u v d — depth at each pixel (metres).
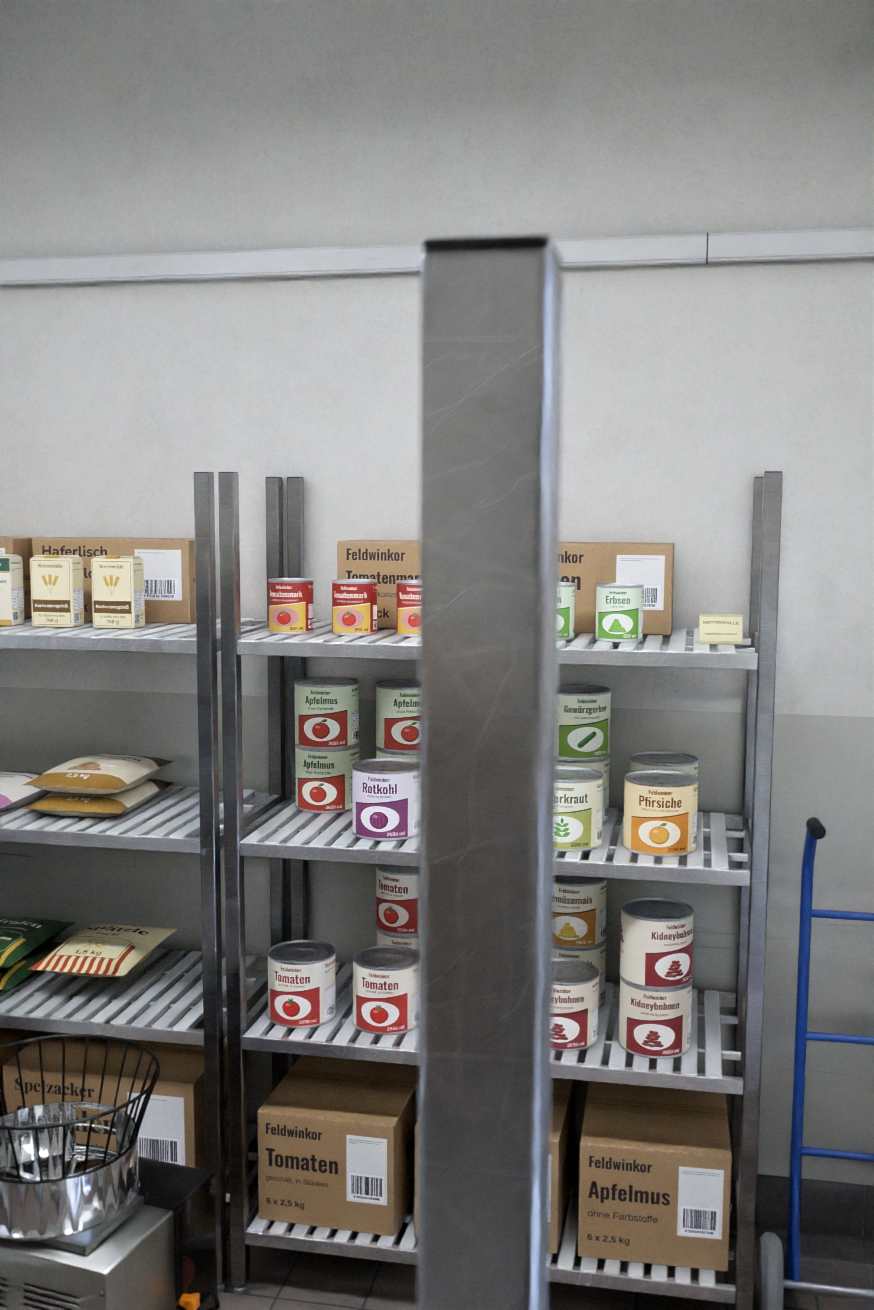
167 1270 2.244
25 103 3.238
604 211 2.993
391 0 3.032
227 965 2.848
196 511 2.739
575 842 2.726
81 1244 2.115
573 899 2.963
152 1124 3.010
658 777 2.769
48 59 3.213
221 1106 2.907
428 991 0.358
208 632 2.765
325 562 3.224
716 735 3.084
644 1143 2.791
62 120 3.224
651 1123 2.882
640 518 3.059
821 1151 2.889
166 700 3.352
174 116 3.167
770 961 3.122
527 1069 0.356
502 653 0.343
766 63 2.887
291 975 2.885
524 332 0.332
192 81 3.148
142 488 3.297
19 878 3.497
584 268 3.017
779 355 2.955
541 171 3.011
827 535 2.980
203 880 2.835
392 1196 2.883
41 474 3.347
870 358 2.917
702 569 3.045
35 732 3.437
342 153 3.097
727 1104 3.184
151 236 3.214
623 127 2.963
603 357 3.033
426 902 0.356
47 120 3.232
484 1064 0.358
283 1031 2.881
